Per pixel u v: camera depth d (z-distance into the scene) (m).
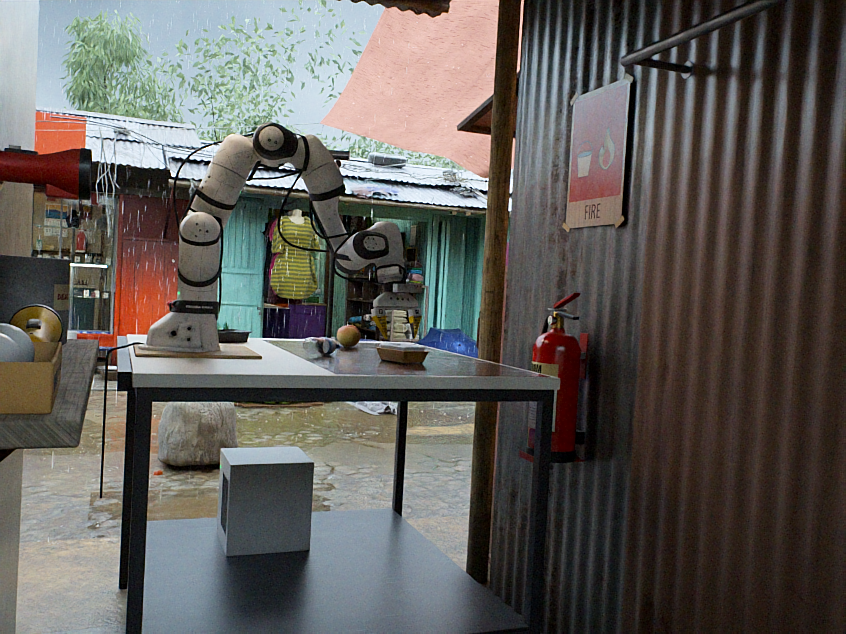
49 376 0.637
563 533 2.506
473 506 3.020
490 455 3.008
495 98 2.970
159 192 9.377
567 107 2.567
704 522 1.912
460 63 4.814
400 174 10.638
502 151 2.959
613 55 2.341
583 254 2.444
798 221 1.691
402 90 5.094
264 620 2.058
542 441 2.092
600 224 2.360
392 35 4.577
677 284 2.036
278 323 9.614
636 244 2.209
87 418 6.082
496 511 2.944
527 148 2.826
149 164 8.739
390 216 9.612
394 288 2.258
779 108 1.752
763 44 1.795
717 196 1.920
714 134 1.930
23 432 0.603
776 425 1.725
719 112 1.921
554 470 2.570
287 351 2.435
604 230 2.353
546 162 2.693
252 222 8.873
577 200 2.483
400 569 2.482
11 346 0.662
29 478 4.254
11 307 1.167
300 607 2.152
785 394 1.706
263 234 8.915
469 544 3.033
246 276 8.880
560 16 2.632
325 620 2.078
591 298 2.408
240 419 6.412
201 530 2.760
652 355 2.125
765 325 1.760
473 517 3.019
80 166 0.963
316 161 2.237
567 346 2.318
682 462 2.002
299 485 2.589
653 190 2.142
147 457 1.737
